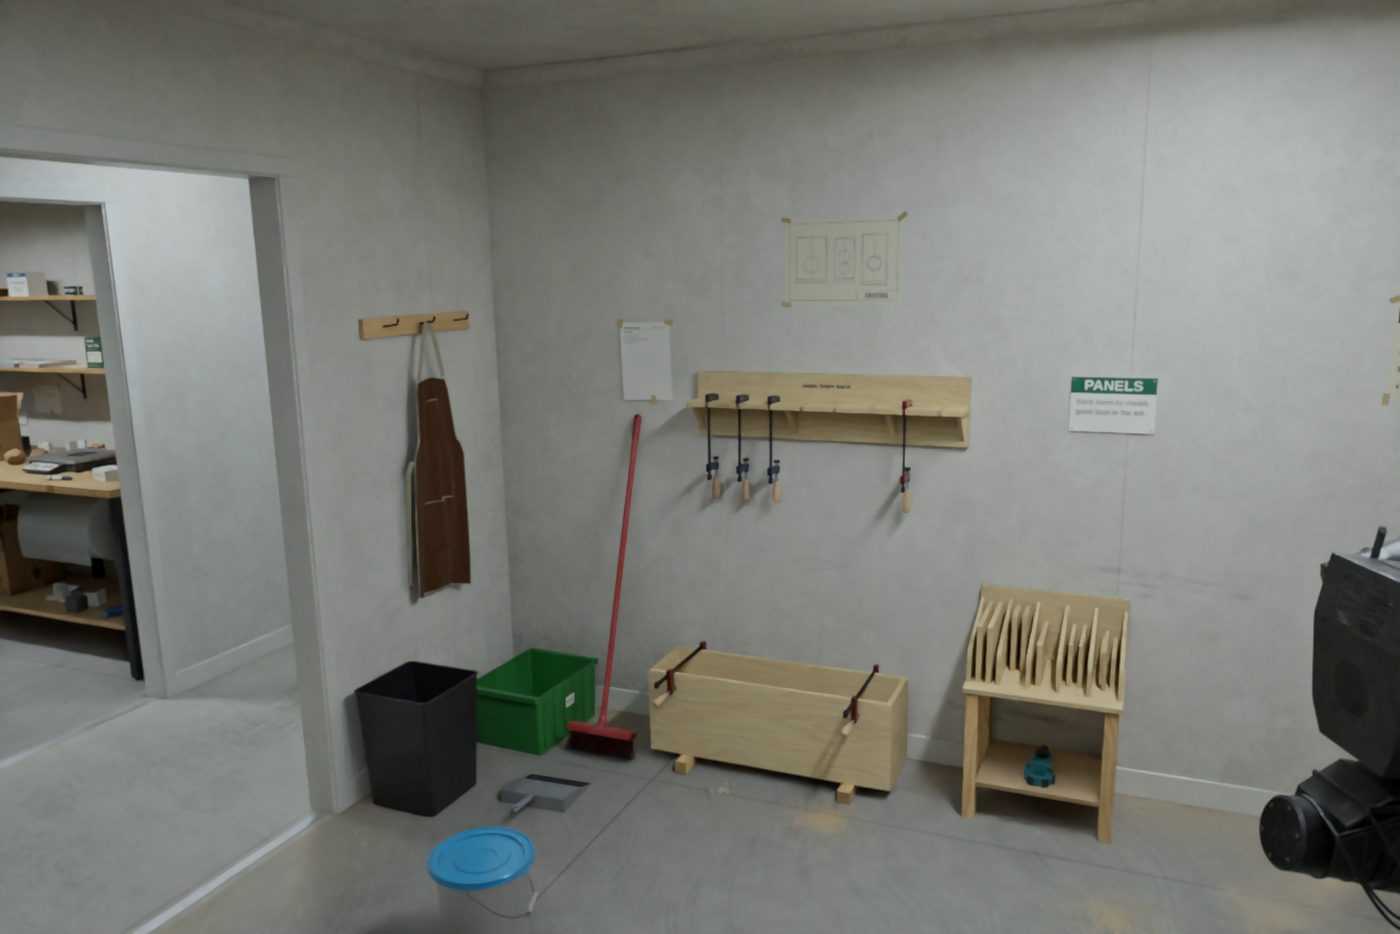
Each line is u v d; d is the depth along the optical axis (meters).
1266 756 3.386
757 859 3.229
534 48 3.599
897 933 2.860
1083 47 3.213
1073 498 3.473
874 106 3.490
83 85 2.567
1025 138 3.325
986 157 3.382
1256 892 3.014
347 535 3.520
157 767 3.910
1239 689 3.380
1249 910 2.930
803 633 3.952
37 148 2.458
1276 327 3.149
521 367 4.224
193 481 4.612
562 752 3.970
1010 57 3.299
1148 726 3.515
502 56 3.723
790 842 3.321
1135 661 3.492
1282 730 3.352
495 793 3.668
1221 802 3.456
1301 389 3.153
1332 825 1.561
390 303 3.649
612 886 3.102
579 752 3.967
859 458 3.738
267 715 4.353
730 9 3.105
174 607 4.560
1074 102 3.251
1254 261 3.139
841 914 2.948
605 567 4.244
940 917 2.926
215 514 4.732
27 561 5.458
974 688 3.350
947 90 3.390
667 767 3.835
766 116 3.640
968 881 3.094
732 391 3.861
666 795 3.632
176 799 3.667
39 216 5.446
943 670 3.762
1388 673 1.470
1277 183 3.079
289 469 3.332
